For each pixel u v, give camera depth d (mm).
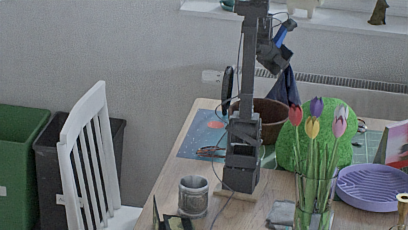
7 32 4230
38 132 4190
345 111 2715
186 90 4140
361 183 3090
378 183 3091
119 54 4149
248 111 3011
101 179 4029
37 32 4198
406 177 3104
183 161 3248
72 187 3150
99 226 3402
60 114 4283
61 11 4136
